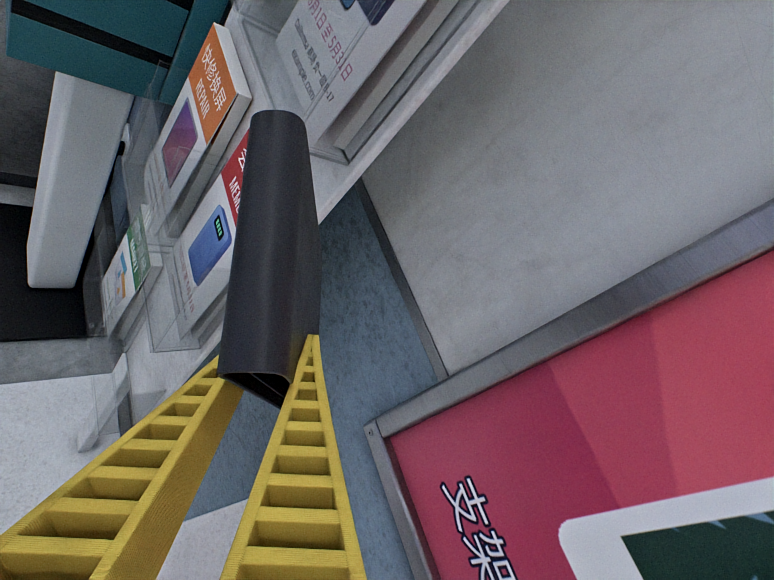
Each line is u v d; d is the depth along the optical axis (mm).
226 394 122
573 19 299
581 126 293
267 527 81
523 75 325
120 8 510
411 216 405
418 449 384
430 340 382
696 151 246
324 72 257
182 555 391
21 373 993
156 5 521
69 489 85
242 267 114
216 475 704
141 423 103
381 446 403
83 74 560
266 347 106
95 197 903
